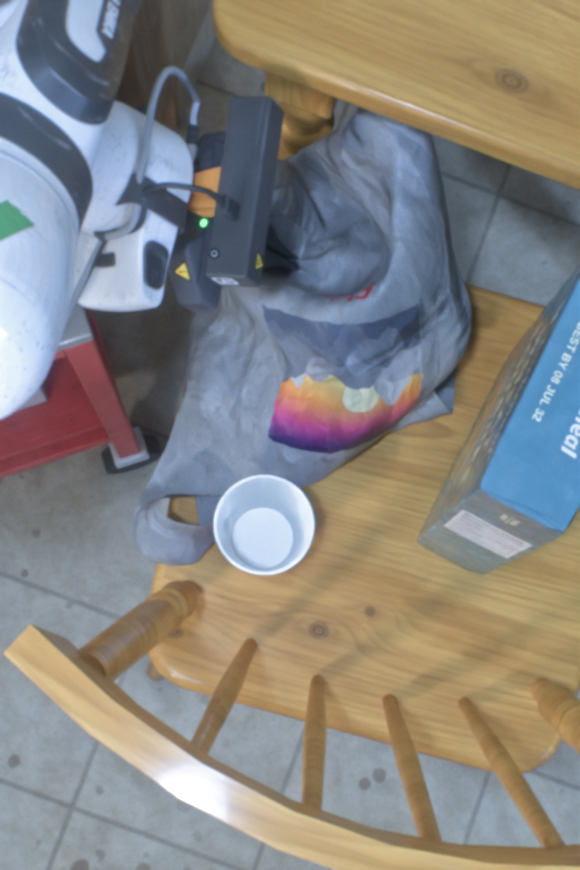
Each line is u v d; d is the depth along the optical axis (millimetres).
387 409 992
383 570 1072
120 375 1539
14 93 608
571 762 1508
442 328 958
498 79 837
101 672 687
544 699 1006
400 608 1068
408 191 897
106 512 1512
